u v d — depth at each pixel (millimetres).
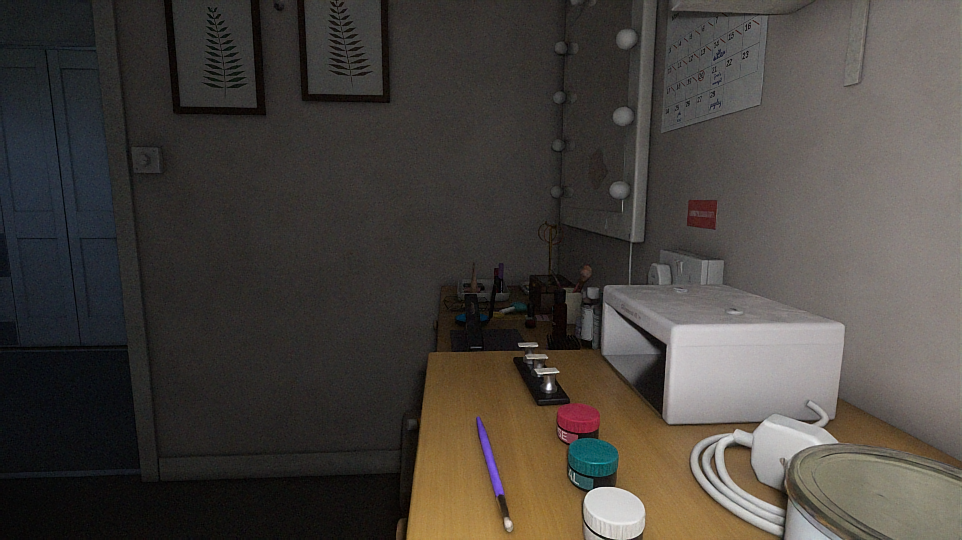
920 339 424
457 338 1126
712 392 437
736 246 694
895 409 448
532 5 1687
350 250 1765
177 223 1708
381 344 1824
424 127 1721
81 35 3122
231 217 1718
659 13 943
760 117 640
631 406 480
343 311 1796
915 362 429
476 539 294
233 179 1700
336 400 1844
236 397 1814
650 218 989
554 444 406
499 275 1537
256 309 1772
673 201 888
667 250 852
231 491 1769
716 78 741
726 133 718
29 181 3237
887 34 455
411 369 1847
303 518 1625
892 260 451
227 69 1633
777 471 341
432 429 431
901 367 442
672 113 886
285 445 1855
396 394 1857
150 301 1740
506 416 457
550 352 644
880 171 463
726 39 714
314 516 1635
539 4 1688
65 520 1608
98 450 2045
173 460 1818
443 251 1790
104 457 1991
